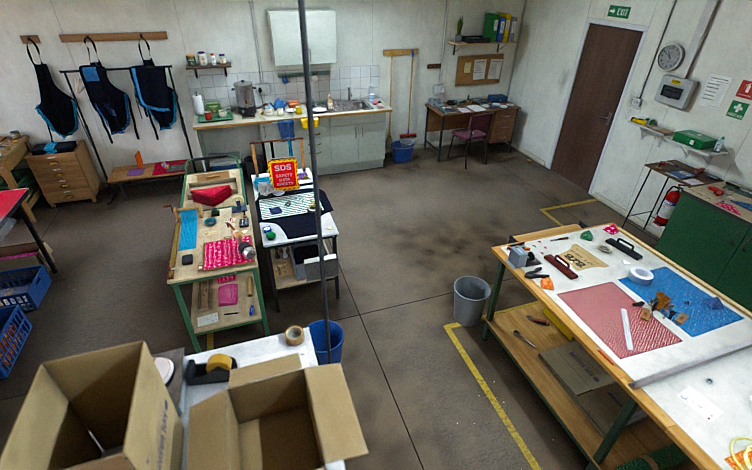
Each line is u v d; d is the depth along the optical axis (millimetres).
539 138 6142
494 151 6609
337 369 1627
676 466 2241
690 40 3910
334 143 5522
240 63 5130
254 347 1999
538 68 5915
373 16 5354
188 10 4663
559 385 2665
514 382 2941
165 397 1475
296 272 3375
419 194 5333
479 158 6359
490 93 6559
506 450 2527
